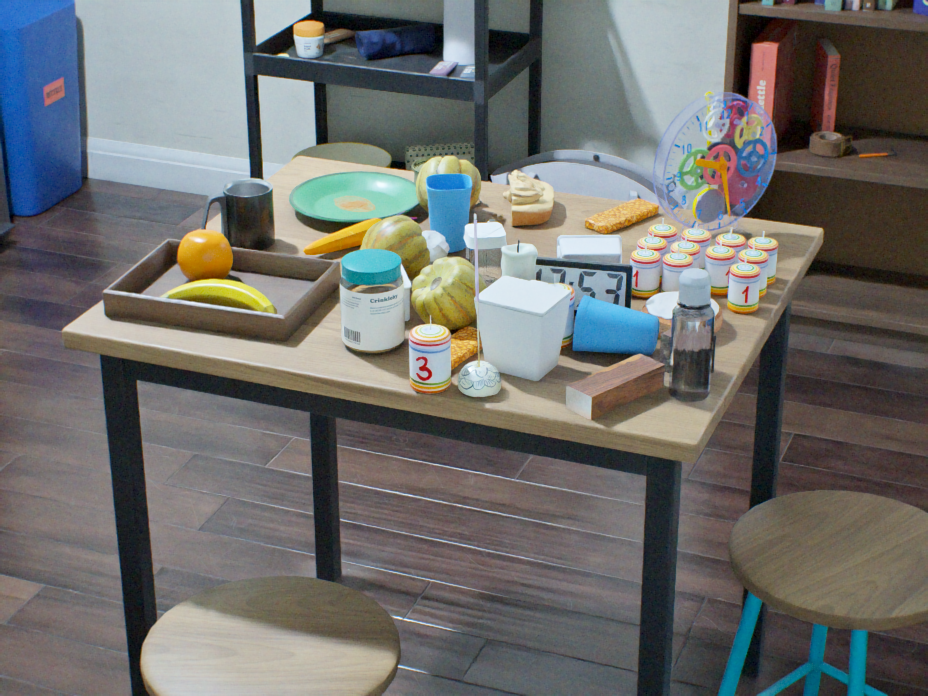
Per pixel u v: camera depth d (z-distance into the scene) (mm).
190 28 4787
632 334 2358
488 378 2277
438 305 2401
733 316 2490
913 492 3576
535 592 3275
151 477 3636
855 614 2403
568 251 2540
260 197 2658
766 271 2530
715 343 2417
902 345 4119
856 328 4142
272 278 2594
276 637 2366
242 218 2665
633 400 2276
